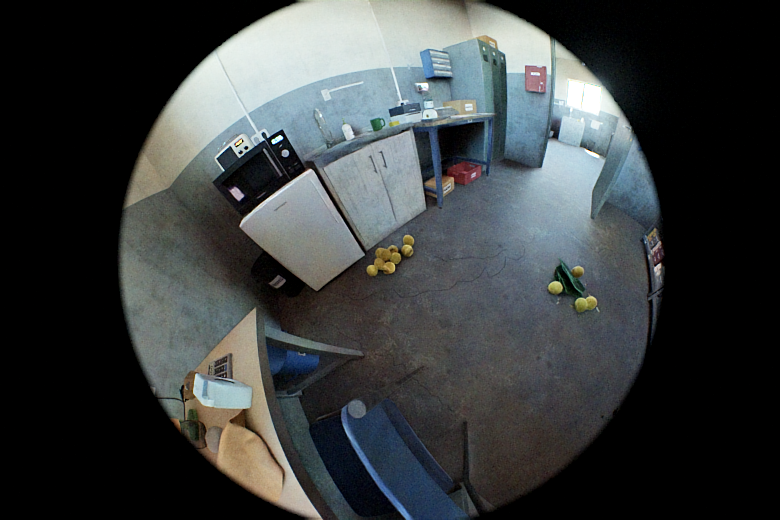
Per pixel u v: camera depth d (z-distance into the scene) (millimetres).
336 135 1057
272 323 1039
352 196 1007
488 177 1675
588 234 753
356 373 764
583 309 476
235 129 546
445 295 935
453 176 1714
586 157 1573
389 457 95
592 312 468
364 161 900
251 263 1197
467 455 225
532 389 429
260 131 657
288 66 454
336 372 787
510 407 422
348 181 924
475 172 1614
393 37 560
